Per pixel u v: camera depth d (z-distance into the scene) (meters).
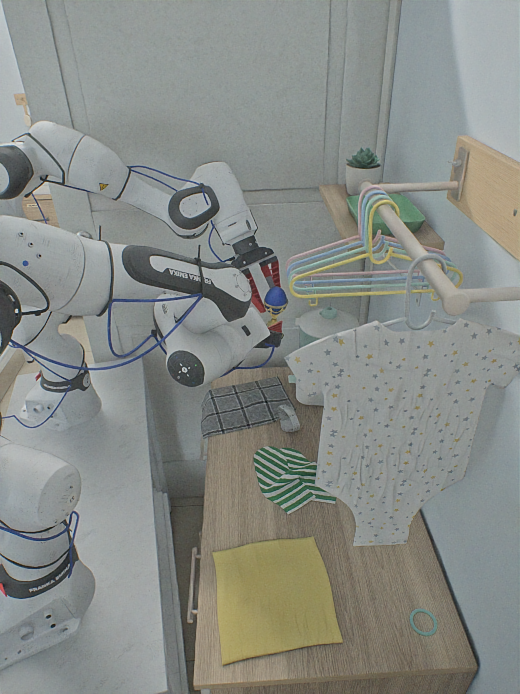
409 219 1.023
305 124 1.312
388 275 1.319
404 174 1.151
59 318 1.225
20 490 0.712
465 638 0.897
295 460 1.261
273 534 1.086
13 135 3.131
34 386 1.389
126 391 1.490
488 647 0.838
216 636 0.911
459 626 0.915
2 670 0.859
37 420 1.379
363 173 1.135
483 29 0.756
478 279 0.811
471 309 0.841
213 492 1.186
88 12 1.156
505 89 0.702
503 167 0.683
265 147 1.339
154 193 1.194
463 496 0.910
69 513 0.756
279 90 1.265
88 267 0.650
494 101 0.733
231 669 0.865
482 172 0.743
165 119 1.289
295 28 1.193
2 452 0.754
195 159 1.348
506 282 0.724
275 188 1.401
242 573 1.009
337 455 0.722
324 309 1.350
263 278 1.552
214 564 1.030
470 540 0.889
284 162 1.363
